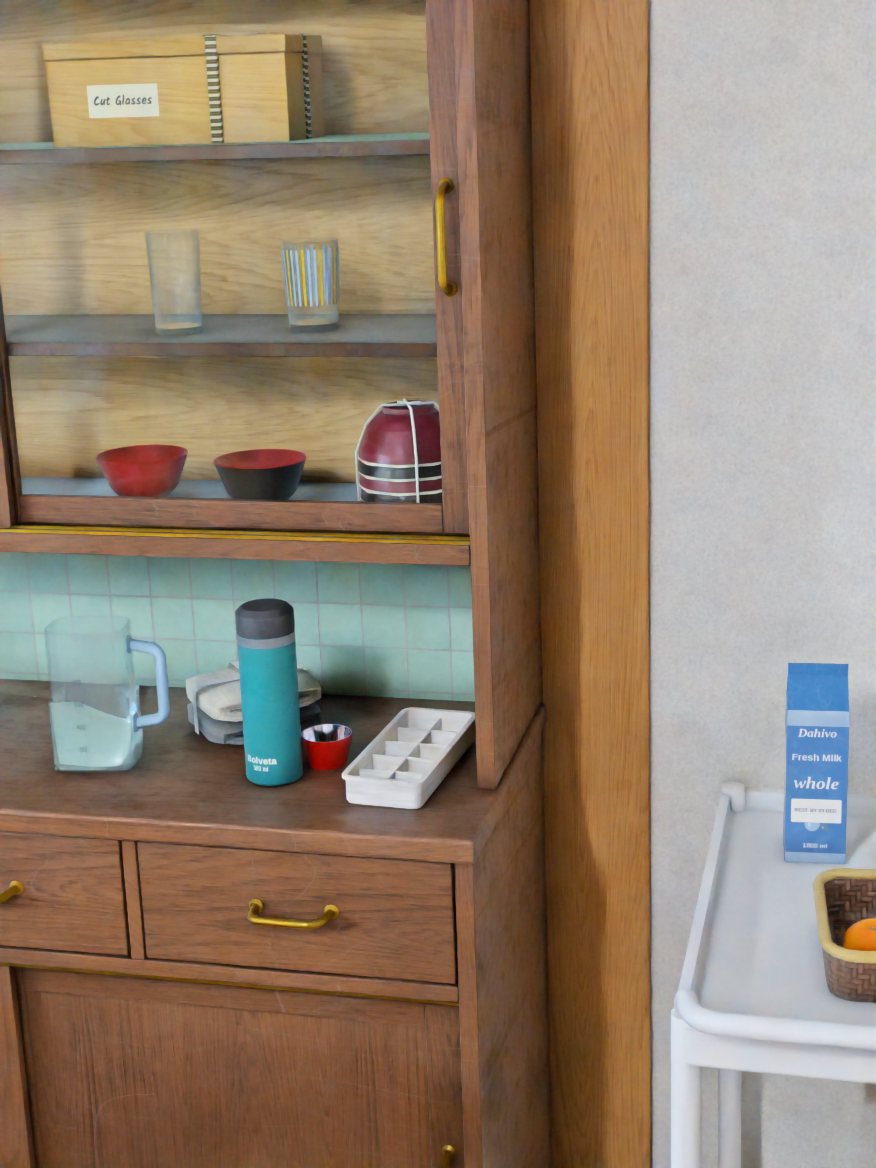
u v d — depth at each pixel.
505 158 2.081
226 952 2.140
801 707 2.110
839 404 2.240
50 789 2.198
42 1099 2.307
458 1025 2.125
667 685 2.398
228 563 2.481
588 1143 2.611
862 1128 2.512
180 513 2.170
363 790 2.106
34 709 2.484
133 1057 2.255
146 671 2.559
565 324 2.282
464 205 1.956
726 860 2.175
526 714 2.326
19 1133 2.297
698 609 2.358
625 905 2.490
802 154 2.168
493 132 2.012
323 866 2.076
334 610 2.463
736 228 2.210
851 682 2.337
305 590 2.465
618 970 2.521
